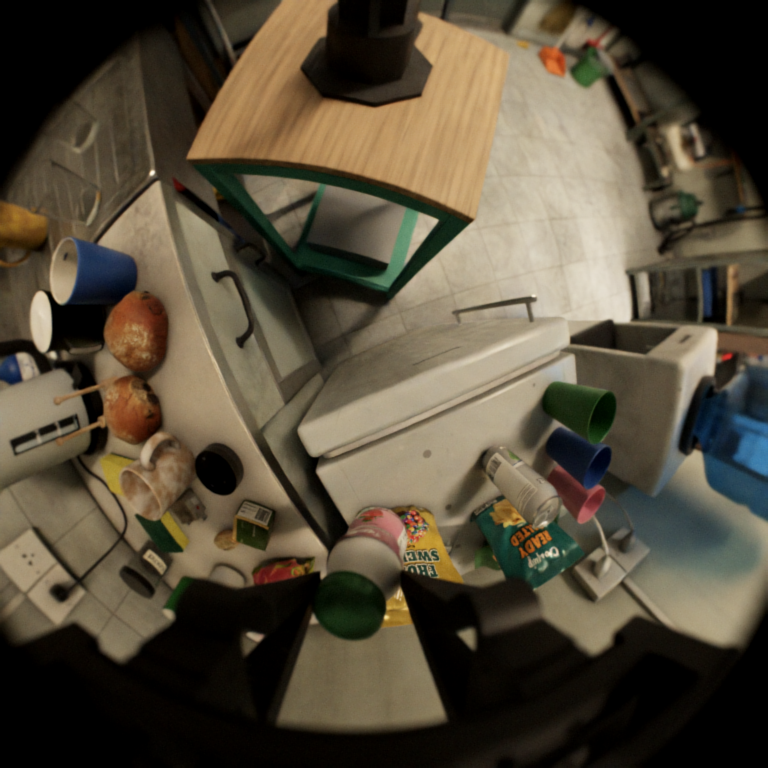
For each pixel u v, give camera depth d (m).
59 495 0.197
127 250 0.172
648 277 0.954
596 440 0.228
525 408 0.307
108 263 0.135
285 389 0.486
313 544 0.339
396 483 0.320
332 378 0.588
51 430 0.136
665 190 0.728
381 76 0.145
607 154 0.716
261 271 0.559
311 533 0.331
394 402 0.288
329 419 0.288
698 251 0.717
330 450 0.301
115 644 0.168
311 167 0.212
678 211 0.608
